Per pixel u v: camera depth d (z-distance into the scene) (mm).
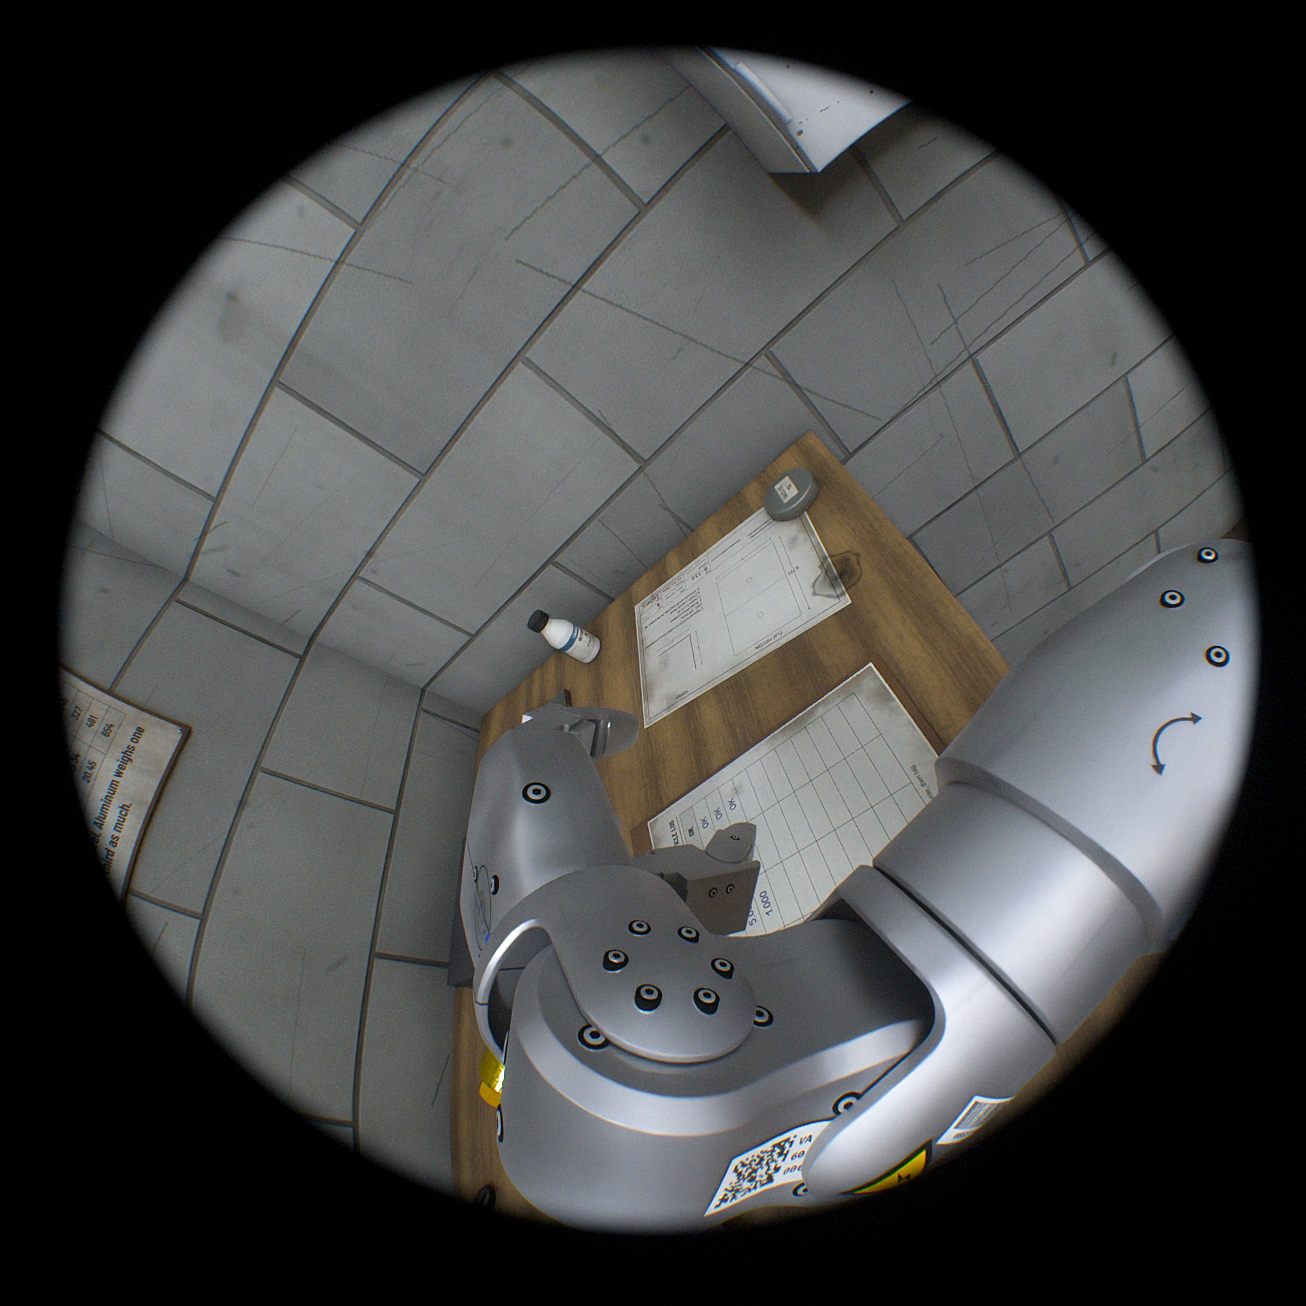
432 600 791
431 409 595
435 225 465
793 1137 81
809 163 370
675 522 753
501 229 478
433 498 675
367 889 651
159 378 501
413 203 447
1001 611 993
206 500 619
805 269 541
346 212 439
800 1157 83
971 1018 83
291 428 580
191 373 509
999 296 576
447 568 755
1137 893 81
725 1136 71
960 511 806
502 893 135
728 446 682
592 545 761
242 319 485
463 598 797
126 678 558
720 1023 86
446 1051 593
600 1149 70
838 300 568
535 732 190
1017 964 85
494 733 905
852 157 463
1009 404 682
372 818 716
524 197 461
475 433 624
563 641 744
